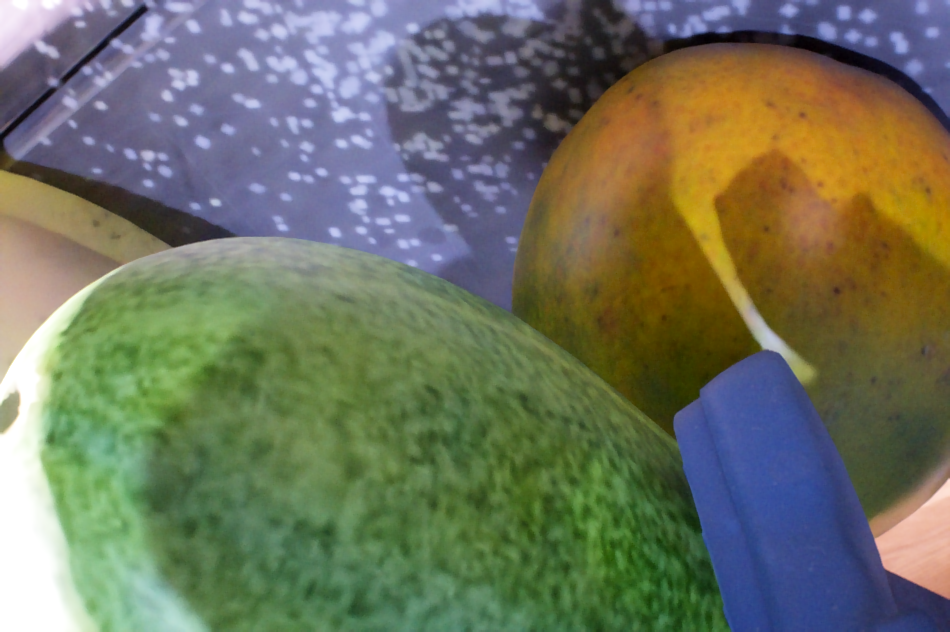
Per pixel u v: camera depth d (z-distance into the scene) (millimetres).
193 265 117
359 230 279
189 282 115
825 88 196
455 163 260
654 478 129
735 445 118
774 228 186
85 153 274
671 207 191
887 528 216
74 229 282
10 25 246
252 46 242
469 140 254
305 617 104
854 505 116
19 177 283
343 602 105
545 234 211
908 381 190
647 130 198
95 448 105
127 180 280
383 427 110
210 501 104
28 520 106
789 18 217
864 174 188
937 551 1239
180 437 105
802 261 184
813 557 105
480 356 120
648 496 126
